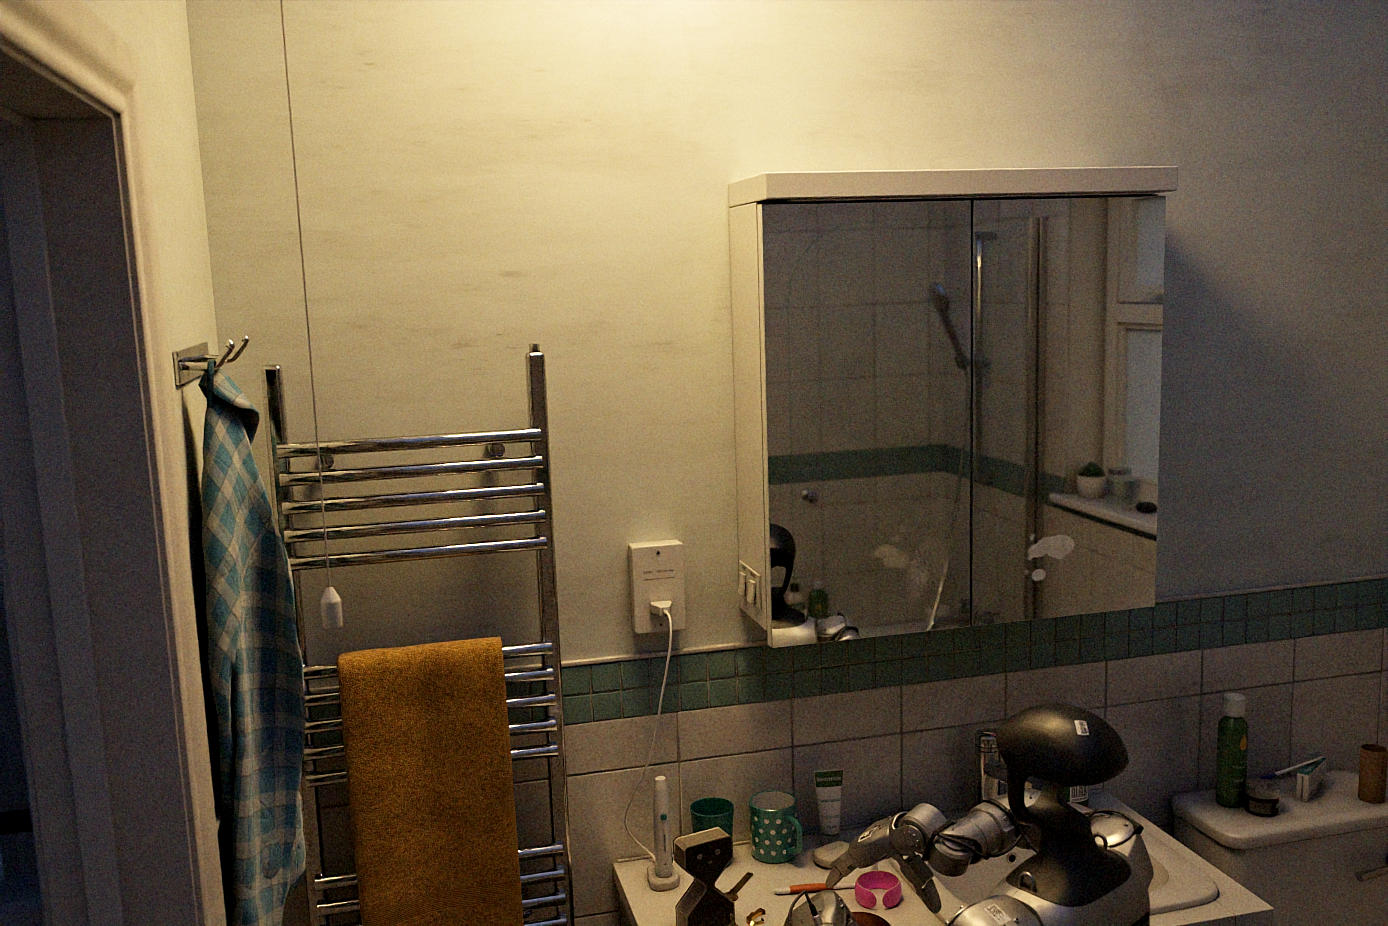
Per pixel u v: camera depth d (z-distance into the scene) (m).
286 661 1.530
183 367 1.452
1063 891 1.362
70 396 1.208
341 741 1.934
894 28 1.987
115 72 1.132
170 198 1.484
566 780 1.959
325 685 1.921
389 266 1.853
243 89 1.769
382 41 1.804
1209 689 2.312
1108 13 2.072
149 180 1.251
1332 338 2.273
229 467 1.461
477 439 1.829
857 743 2.151
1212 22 2.121
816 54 1.962
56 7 0.920
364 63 1.803
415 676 1.843
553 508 1.967
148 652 1.261
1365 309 2.281
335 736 1.929
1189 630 2.282
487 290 1.893
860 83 1.986
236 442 1.481
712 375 1.998
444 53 1.827
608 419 1.968
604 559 2.000
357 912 1.979
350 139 1.813
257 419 1.517
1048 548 1.996
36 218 1.167
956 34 2.013
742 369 1.949
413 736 1.856
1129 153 2.119
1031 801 1.674
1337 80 2.196
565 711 2.014
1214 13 2.119
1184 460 2.235
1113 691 2.261
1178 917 1.836
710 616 2.059
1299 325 2.252
